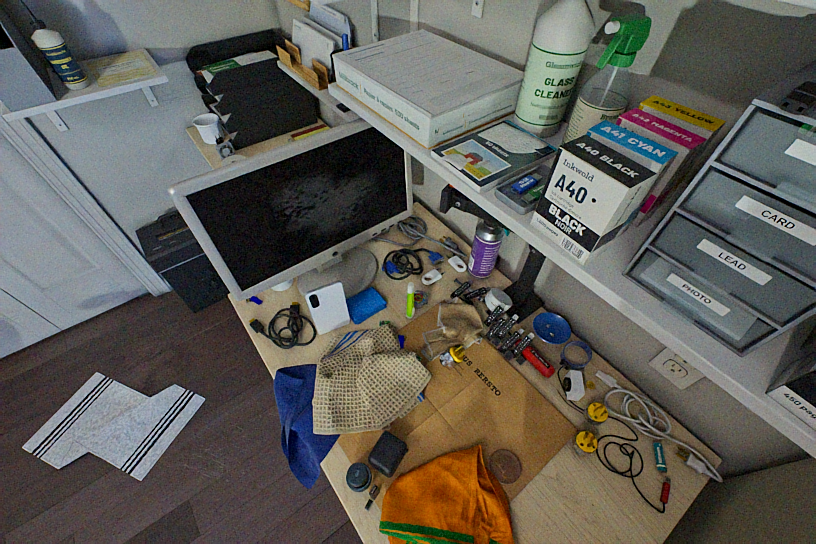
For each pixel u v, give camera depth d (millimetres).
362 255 975
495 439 693
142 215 1523
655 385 747
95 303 1675
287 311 878
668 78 484
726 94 445
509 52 656
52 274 1488
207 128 1279
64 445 1365
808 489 494
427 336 820
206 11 1226
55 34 916
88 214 1389
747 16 400
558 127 594
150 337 1657
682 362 663
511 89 602
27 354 1602
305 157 689
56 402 1470
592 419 686
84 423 1415
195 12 1210
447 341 810
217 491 1276
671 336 368
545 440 692
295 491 1278
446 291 917
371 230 909
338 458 675
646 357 732
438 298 903
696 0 427
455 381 765
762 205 284
